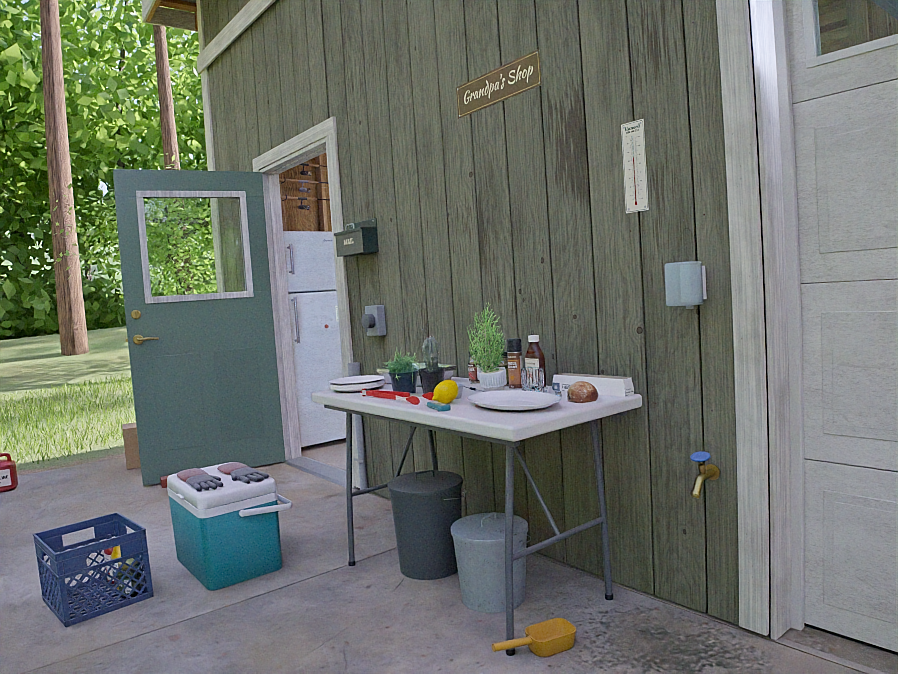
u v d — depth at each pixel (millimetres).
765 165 1801
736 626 2002
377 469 3619
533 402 2090
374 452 3626
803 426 1911
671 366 2102
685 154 1989
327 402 2607
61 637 2188
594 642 1982
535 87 2442
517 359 2418
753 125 1796
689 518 2098
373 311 3397
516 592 2238
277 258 4524
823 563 1896
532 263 2546
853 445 1805
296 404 4640
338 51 3534
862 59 1692
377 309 3373
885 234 1693
